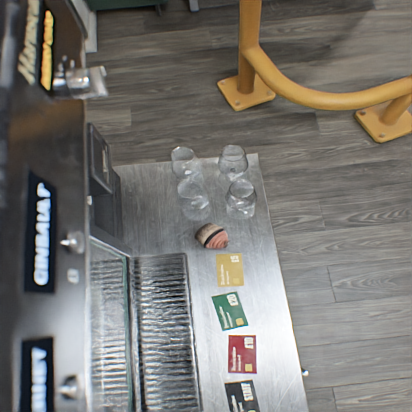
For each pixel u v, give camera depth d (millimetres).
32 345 236
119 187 891
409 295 1672
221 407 742
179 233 872
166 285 788
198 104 2077
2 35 271
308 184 1880
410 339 1608
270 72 1646
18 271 236
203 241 812
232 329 793
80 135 386
